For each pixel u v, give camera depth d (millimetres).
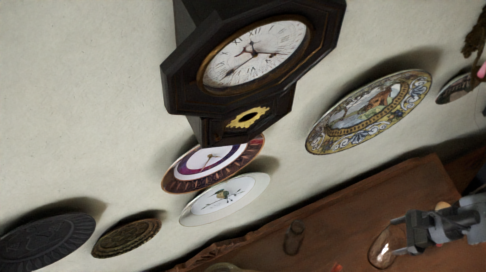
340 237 2389
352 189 2382
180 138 1619
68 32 1119
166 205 1920
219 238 2357
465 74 1968
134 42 1224
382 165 2450
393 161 2467
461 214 1912
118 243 1982
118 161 1582
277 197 2257
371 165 2396
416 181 2453
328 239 2386
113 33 1175
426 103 2112
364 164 2354
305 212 2358
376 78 1797
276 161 1992
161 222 1943
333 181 2365
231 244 2295
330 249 2376
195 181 1776
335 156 2165
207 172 1780
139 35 1212
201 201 1960
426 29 1670
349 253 2372
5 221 1585
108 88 1313
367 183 2389
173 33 1251
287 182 2178
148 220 1912
